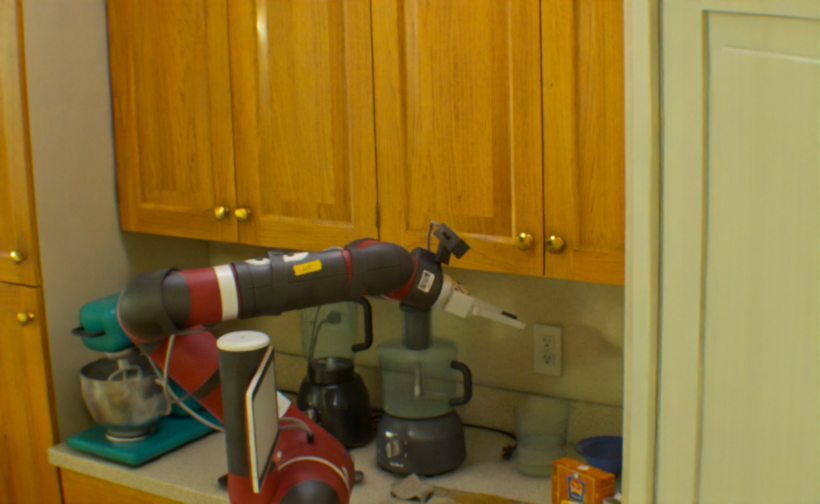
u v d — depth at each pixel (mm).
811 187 1248
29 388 2912
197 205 2872
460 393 2960
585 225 2369
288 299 2051
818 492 1273
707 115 1483
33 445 2948
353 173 2615
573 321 2788
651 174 1615
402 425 2653
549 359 2831
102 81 2922
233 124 2758
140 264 3096
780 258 1326
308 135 2657
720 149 1449
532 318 2841
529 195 2411
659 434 1687
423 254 2305
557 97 2337
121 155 2961
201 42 2768
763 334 1378
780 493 1358
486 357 2926
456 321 2949
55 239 2846
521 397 2875
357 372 3108
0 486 3054
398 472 2664
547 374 2850
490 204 2461
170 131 2863
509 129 2413
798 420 1310
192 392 2171
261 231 2777
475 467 2712
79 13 2833
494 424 2928
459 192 2492
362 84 2558
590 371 2790
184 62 2799
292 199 2715
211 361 2160
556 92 2336
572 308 2782
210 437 2926
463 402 2645
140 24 2848
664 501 1684
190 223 2885
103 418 2768
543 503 2512
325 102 2617
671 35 1545
